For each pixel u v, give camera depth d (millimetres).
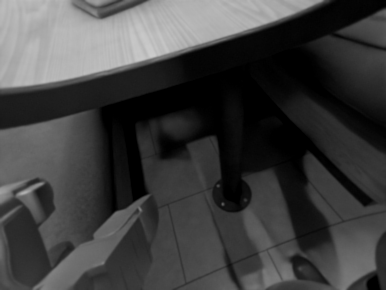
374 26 616
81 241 397
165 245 807
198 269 743
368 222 782
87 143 562
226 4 231
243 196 882
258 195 886
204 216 857
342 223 784
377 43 615
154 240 824
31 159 526
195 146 1103
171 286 723
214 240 795
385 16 600
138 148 1146
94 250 88
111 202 486
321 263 717
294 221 804
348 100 617
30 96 170
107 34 220
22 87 168
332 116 751
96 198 462
